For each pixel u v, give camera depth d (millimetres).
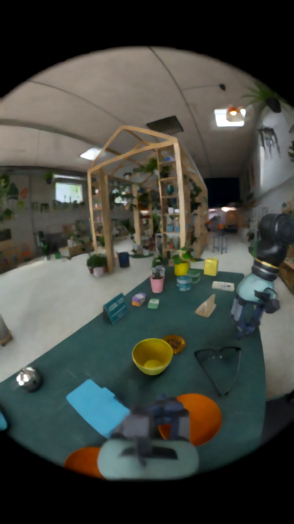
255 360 287
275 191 3063
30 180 5950
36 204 5378
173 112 3239
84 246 7122
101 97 2298
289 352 870
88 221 9809
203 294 705
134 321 550
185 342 408
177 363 346
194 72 1262
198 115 3232
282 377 664
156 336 462
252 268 238
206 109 2804
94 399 186
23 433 93
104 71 1275
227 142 4784
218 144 5169
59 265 5013
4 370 857
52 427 145
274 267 197
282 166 2173
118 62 1022
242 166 7342
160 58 915
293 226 166
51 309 2169
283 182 2382
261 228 220
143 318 566
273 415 303
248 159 5543
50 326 1737
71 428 157
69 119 2984
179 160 2167
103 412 162
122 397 255
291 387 513
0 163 3698
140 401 244
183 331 472
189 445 57
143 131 2246
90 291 2827
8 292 2775
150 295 747
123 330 501
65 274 3952
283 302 1705
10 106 1153
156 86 2003
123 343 438
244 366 282
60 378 289
